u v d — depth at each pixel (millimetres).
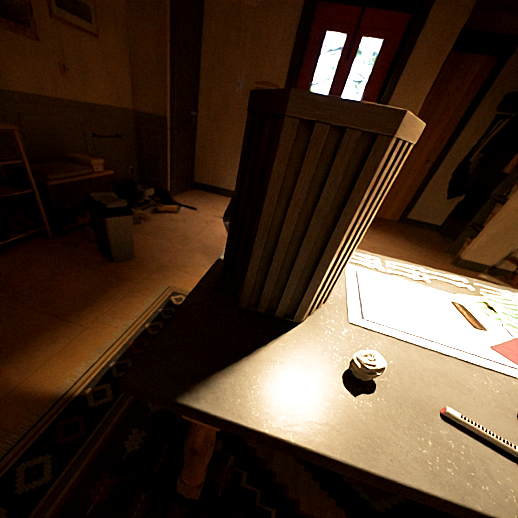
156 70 2836
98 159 2417
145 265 2113
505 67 3516
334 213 357
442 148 4201
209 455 620
